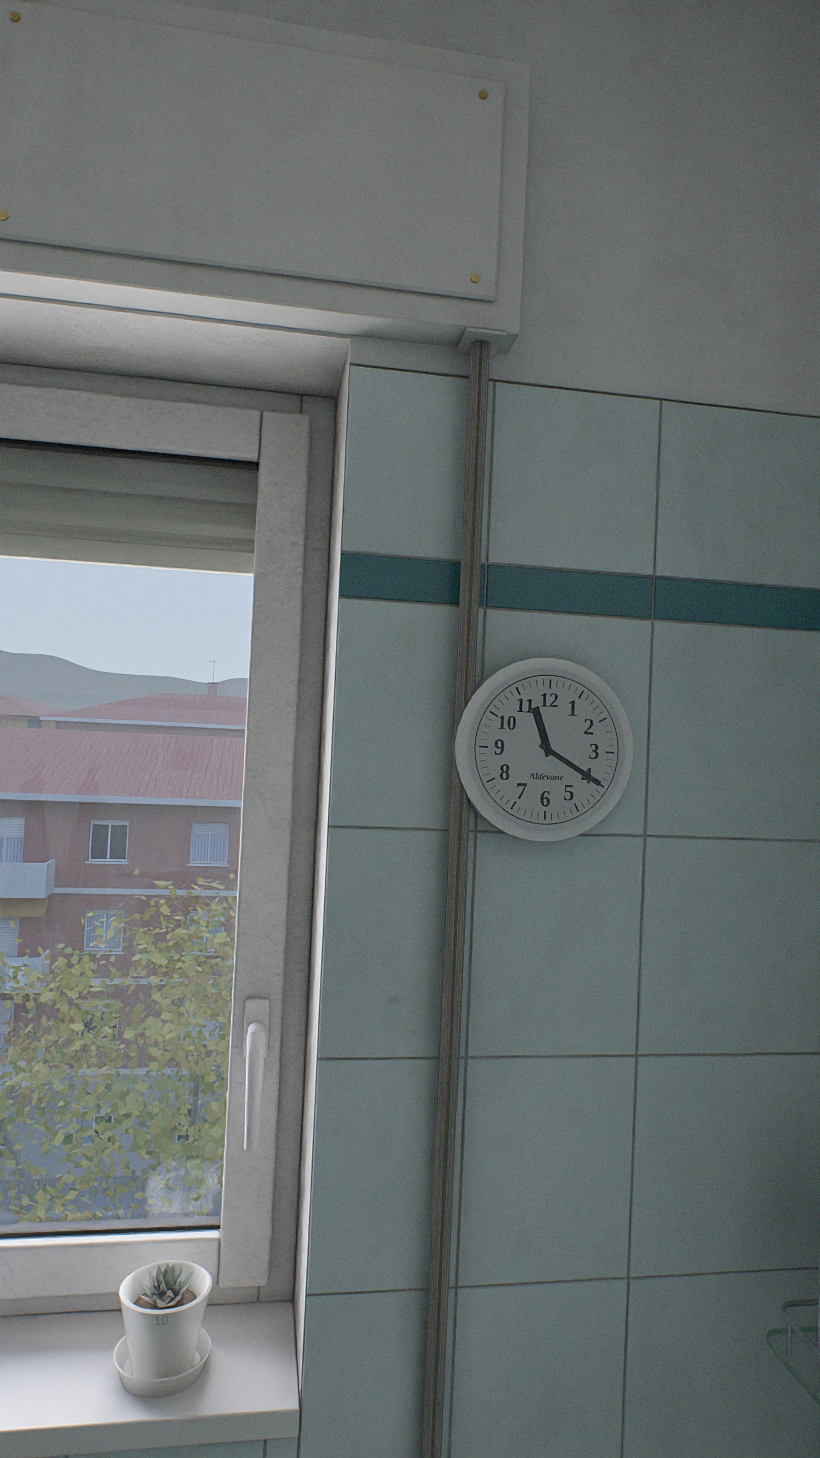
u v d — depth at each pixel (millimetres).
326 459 1170
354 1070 982
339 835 985
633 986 1037
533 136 1045
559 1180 1018
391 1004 990
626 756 998
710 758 1058
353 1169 980
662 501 1055
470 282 967
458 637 983
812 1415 1062
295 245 937
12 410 1087
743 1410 1048
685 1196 1042
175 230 918
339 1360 973
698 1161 1045
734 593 1067
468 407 990
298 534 1140
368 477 999
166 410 1117
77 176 903
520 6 1045
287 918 1150
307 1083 1099
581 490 1039
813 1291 1065
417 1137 992
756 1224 1055
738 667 1067
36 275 904
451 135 967
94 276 911
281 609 1135
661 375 1064
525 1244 1010
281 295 942
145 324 992
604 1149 1027
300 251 938
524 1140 1012
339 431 1103
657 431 1056
